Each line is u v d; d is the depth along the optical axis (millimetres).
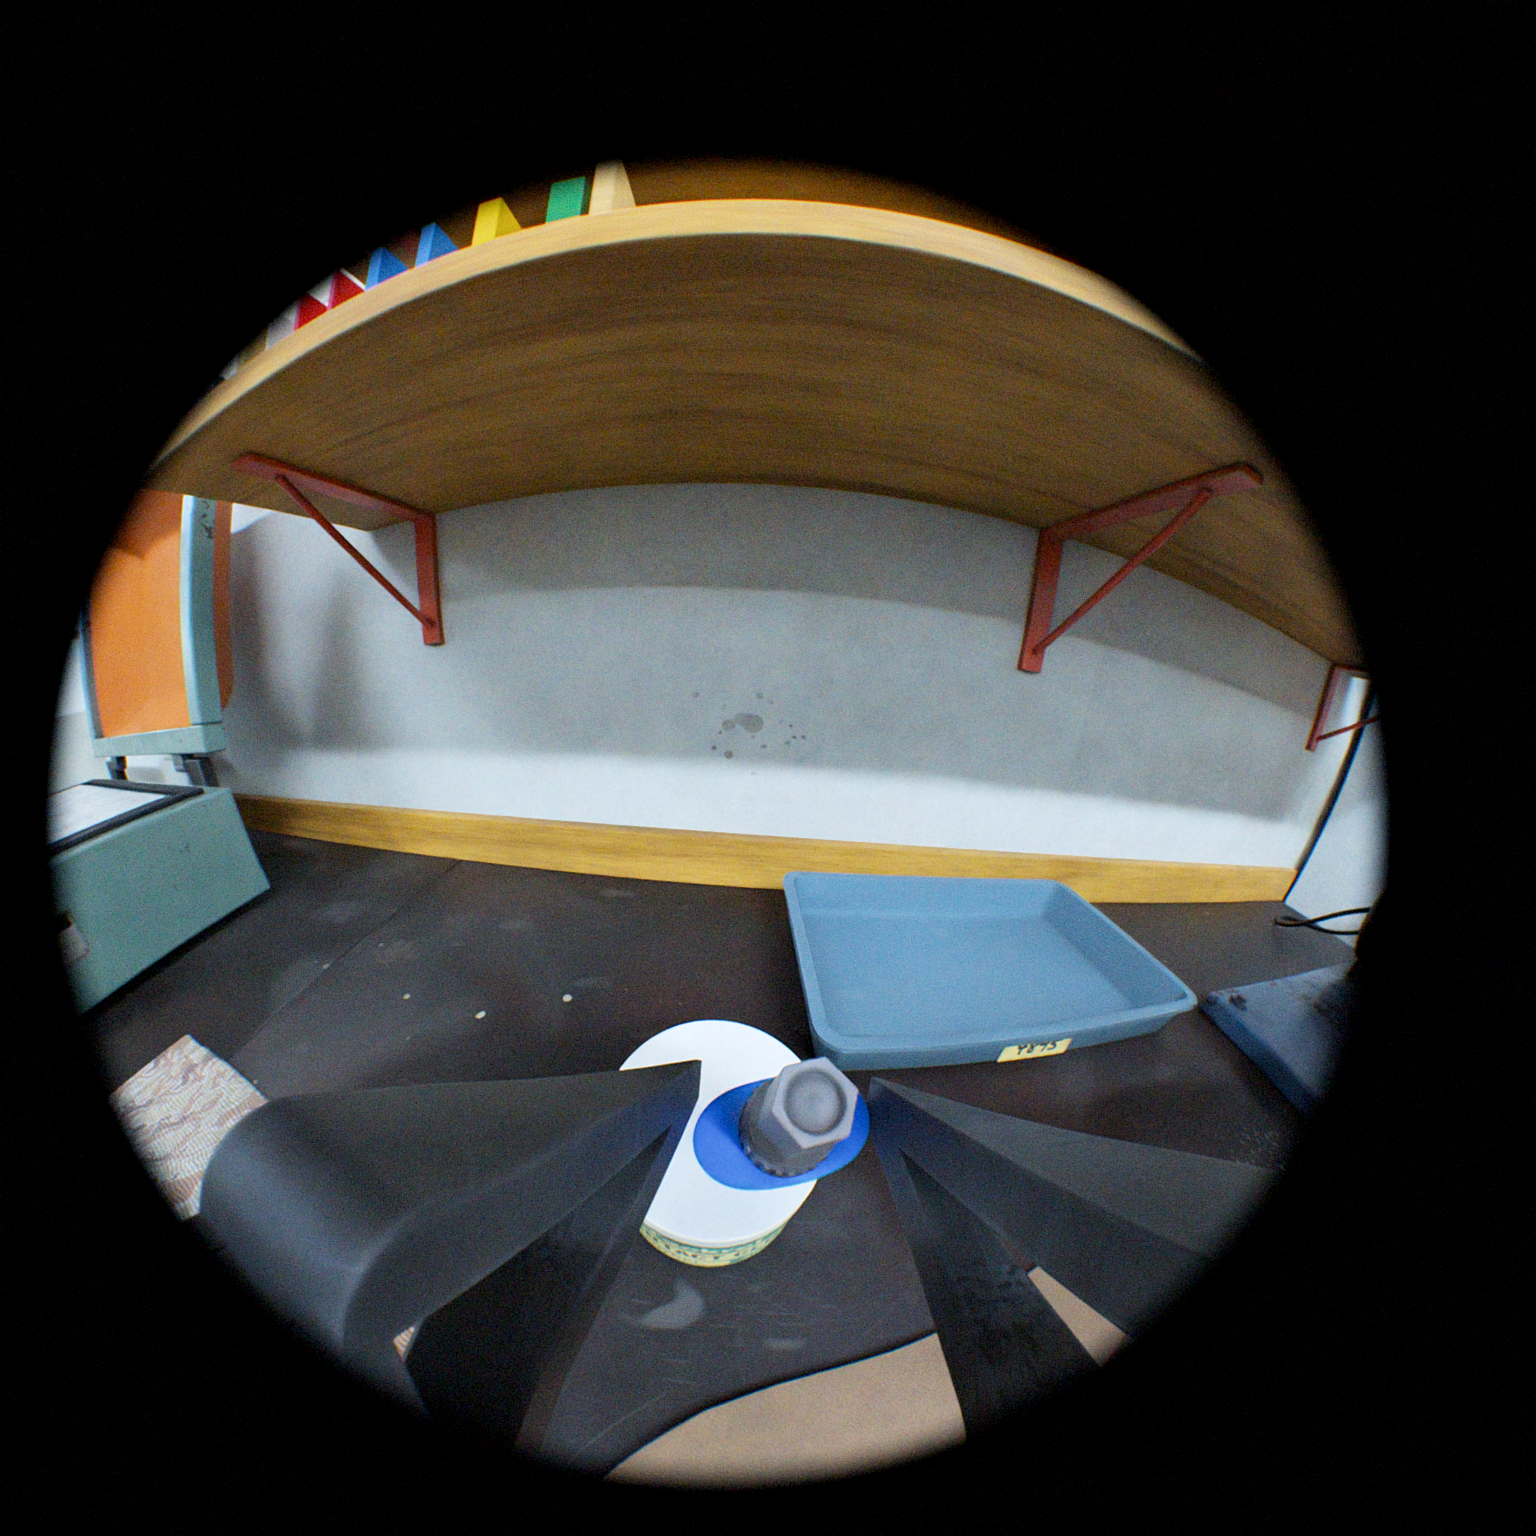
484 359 118
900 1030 236
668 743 385
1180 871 353
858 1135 65
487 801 430
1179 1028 204
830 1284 111
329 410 118
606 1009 251
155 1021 147
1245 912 337
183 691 296
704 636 339
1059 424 129
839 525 289
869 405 159
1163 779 344
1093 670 310
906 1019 244
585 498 293
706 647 343
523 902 359
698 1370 82
